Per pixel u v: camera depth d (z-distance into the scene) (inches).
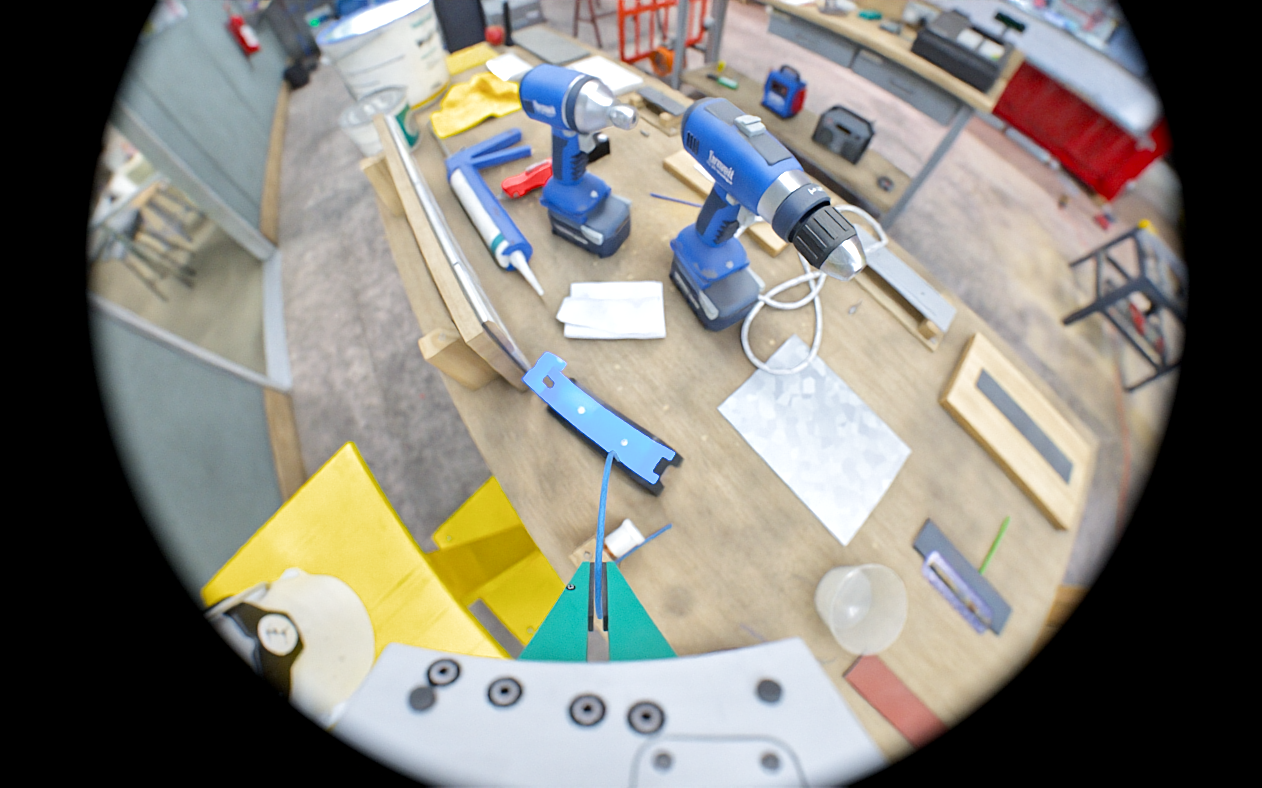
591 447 14.52
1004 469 12.52
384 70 25.22
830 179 76.54
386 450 43.87
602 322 17.04
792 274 19.51
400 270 19.62
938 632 9.09
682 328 17.71
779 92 72.60
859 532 12.03
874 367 16.29
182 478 21.22
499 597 34.00
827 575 11.18
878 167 68.01
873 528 12.05
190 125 45.42
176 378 26.52
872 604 10.26
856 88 105.07
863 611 10.15
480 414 15.16
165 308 54.99
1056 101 78.67
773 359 16.65
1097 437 39.69
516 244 18.20
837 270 9.17
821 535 12.13
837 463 13.74
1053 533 10.34
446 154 24.11
